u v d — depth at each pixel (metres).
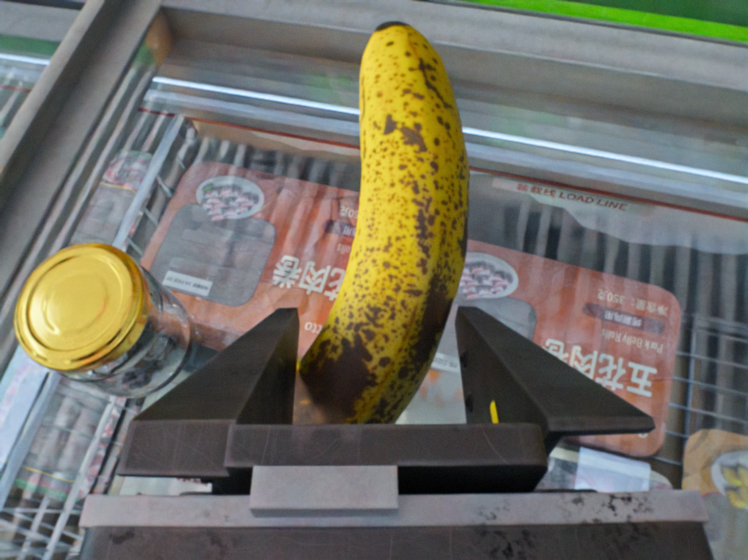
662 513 0.089
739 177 0.366
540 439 0.093
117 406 0.487
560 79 0.342
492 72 0.371
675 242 0.456
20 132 0.323
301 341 0.424
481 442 0.092
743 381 0.691
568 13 0.339
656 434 0.420
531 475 0.093
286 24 0.363
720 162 0.361
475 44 0.339
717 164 0.364
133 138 0.551
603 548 0.086
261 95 0.425
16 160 0.325
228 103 0.446
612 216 0.445
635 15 0.333
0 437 0.535
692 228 0.430
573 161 0.398
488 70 0.352
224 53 0.414
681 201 0.390
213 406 0.105
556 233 0.498
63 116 0.347
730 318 0.551
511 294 0.474
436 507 0.090
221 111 0.447
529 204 0.468
